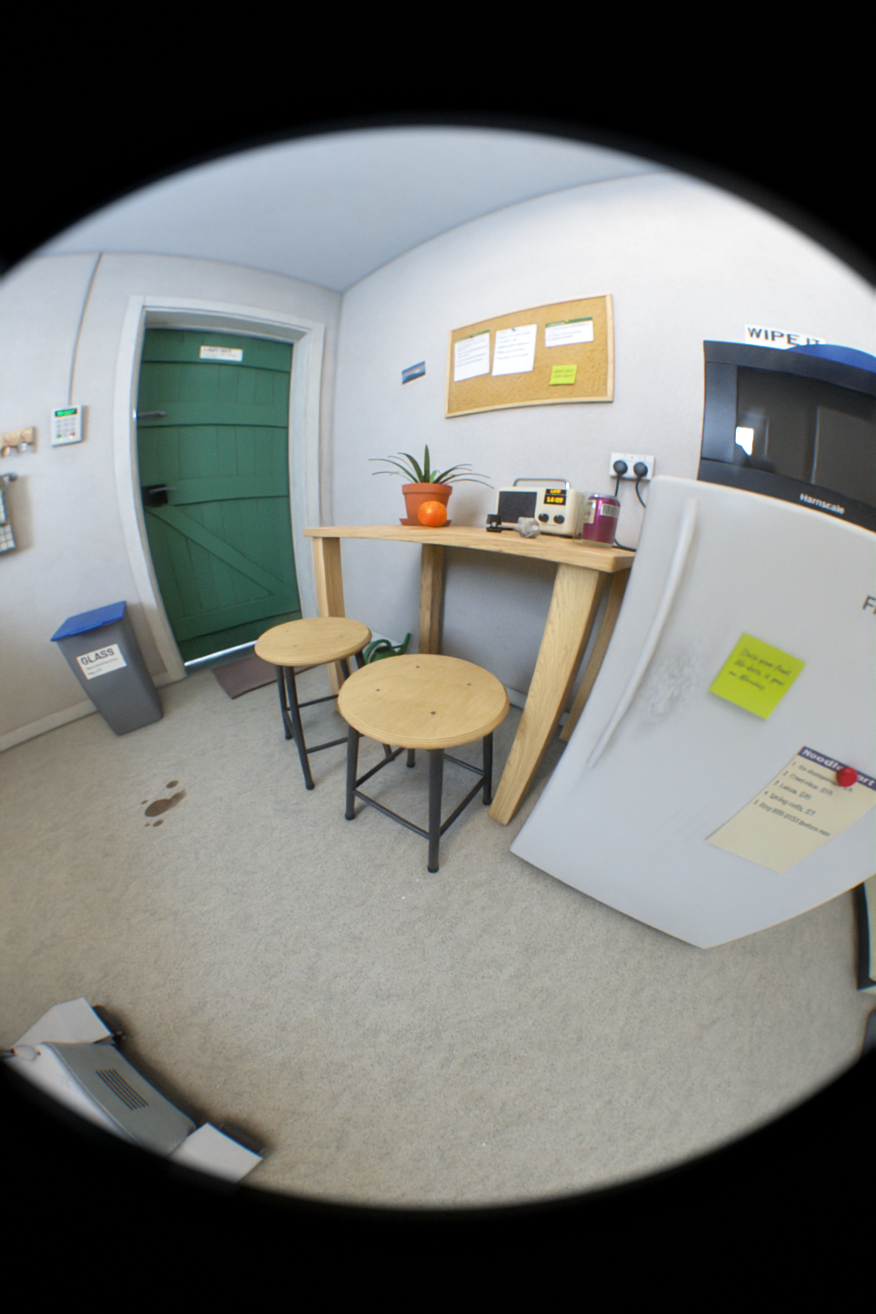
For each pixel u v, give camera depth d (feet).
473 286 1.594
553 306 1.389
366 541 4.788
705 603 0.751
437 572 3.810
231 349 2.439
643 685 0.999
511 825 2.377
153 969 0.865
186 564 4.033
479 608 3.867
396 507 4.056
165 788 2.354
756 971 0.733
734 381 0.507
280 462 4.305
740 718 0.768
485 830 2.335
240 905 1.525
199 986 0.883
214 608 4.725
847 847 0.448
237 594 4.946
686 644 0.840
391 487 3.949
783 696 0.636
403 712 1.524
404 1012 0.991
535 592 3.258
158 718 3.251
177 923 1.249
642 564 0.847
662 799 1.071
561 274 1.076
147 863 1.604
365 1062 0.650
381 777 2.854
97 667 2.431
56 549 2.137
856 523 0.450
